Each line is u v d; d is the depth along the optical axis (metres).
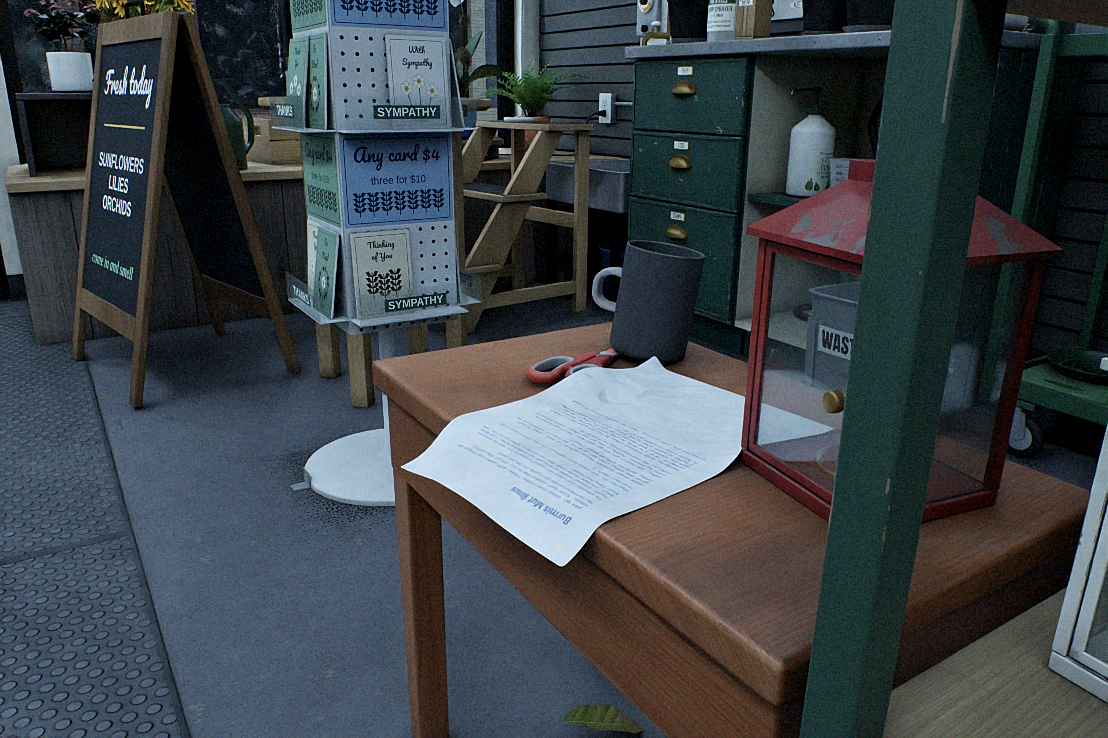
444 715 0.964
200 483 1.643
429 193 1.494
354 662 1.131
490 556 0.690
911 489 0.328
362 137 1.400
